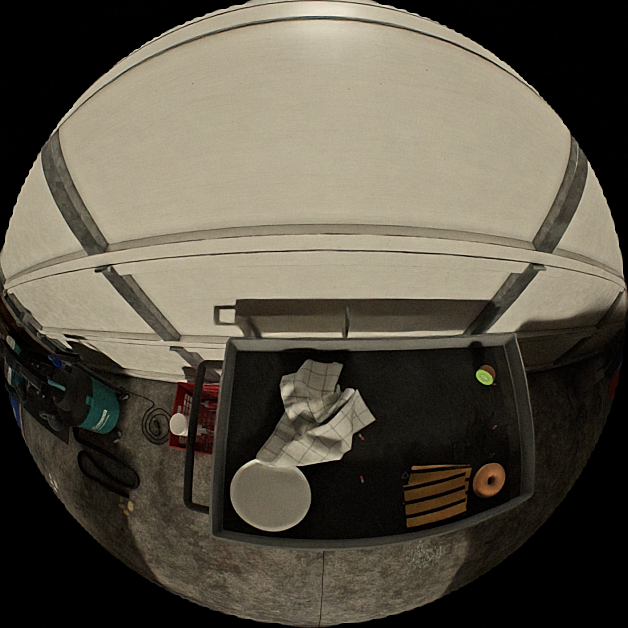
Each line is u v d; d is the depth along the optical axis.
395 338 0.630
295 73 0.268
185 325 0.894
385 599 0.700
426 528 0.426
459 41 0.144
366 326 0.871
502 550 0.703
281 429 0.568
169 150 0.361
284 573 0.877
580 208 0.357
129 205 0.450
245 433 0.575
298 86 0.287
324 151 0.384
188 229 0.524
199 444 1.277
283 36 0.209
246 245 0.529
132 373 1.408
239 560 0.915
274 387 0.635
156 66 0.210
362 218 0.504
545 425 1.172
